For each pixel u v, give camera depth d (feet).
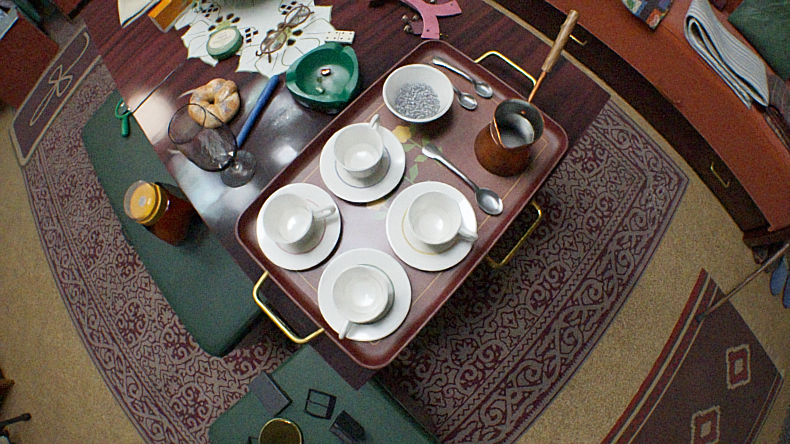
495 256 3.356
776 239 2.698
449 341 3.161
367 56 1.670
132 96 1.667
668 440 2.755
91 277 3.311
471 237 1.312
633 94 3.596
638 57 3.048
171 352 3.116
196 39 1.749
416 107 1.478
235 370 3.088
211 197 1.493
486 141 1.386
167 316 3.215
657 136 3.715
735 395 2.805
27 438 2.638
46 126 3.919
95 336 3.125
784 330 2.966
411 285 1.376
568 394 3.005
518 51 1.677
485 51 1.675
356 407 1.787
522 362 3.091
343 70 1.627
